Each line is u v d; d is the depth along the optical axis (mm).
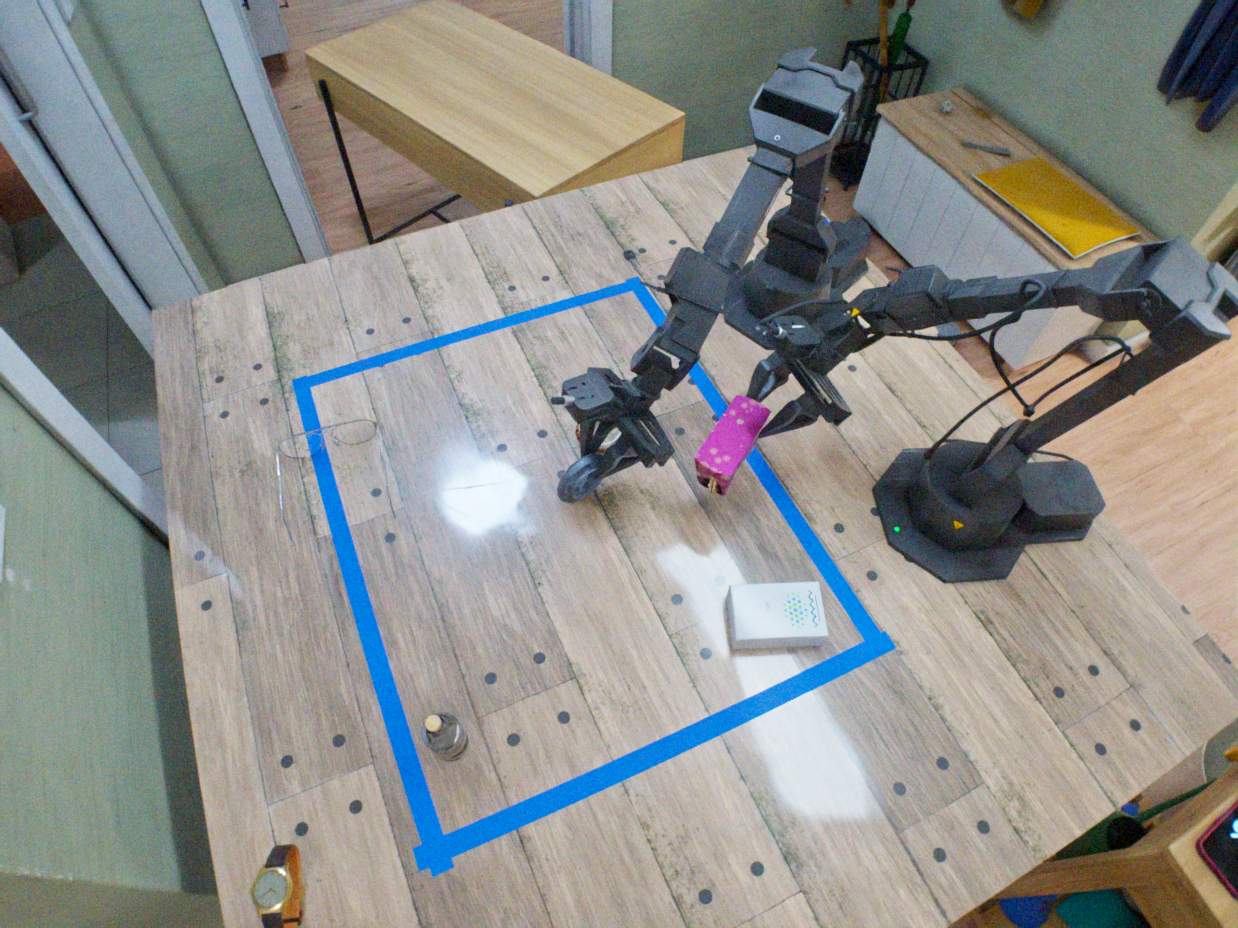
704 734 771
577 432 986
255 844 692
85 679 721
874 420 1024
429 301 1145
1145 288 547
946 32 2296
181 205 1942
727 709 787
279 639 819
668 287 799
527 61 1718
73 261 2418
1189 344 565
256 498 928
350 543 894
